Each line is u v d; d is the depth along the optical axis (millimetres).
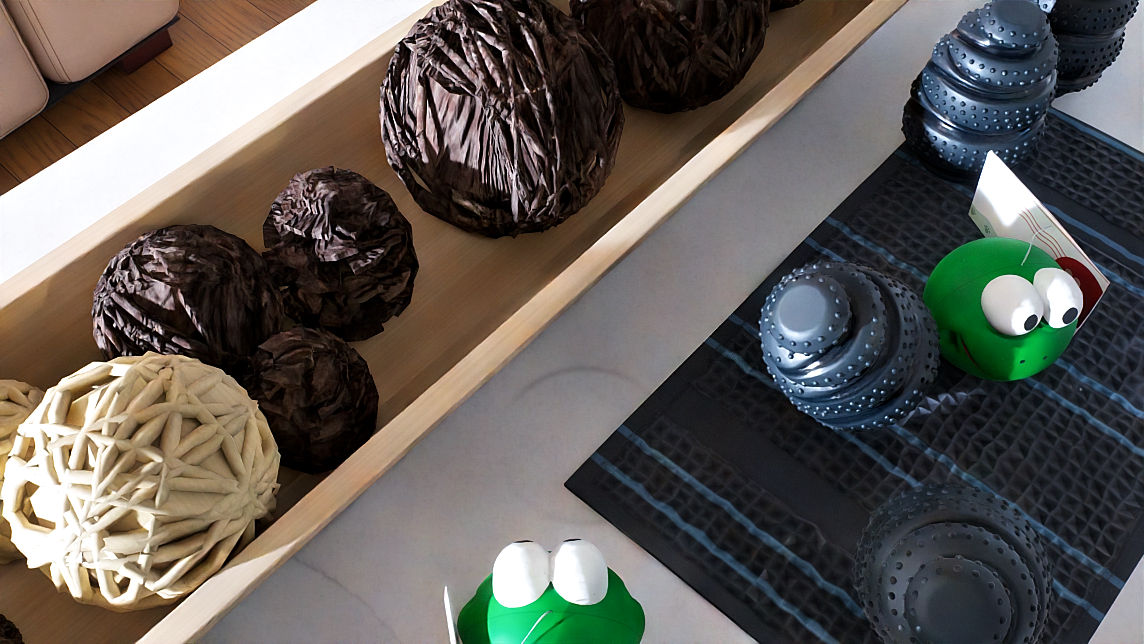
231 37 1475
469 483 428
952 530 325
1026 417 443
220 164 442
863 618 394
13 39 1228
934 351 399
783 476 427
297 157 466
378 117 488
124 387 330
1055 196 514
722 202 515
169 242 393
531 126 414
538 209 431
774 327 376
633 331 471
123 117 1385
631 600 360
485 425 443
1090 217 506
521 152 419
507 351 388
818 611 395
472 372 382
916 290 481
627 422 441
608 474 427
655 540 411
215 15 1502
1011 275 411
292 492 408
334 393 382
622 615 349
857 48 545
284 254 405
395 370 443
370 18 593
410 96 425
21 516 332
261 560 341
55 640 377
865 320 370
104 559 318
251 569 339
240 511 339
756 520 416
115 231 420
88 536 315
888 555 333
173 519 322
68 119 1382
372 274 428
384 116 434
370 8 598
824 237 499
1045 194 515
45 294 408
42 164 1336
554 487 427
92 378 340
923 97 490
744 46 481
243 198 453
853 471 429
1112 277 486
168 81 1424
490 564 408
